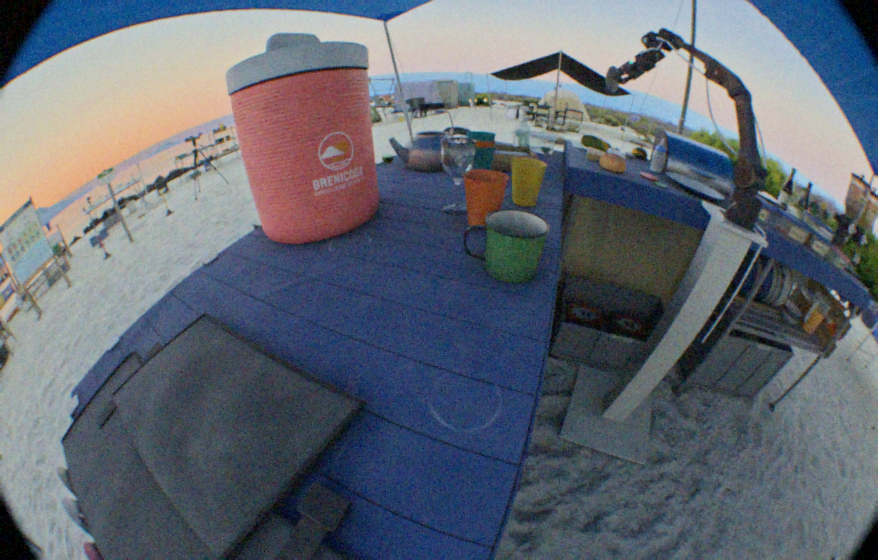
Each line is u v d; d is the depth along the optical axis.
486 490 0.191
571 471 0.892
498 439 0.227
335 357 0.297
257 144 0.366
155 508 0.122
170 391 0.203
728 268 0.506
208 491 0.147
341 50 0.327
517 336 0.322
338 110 0.385
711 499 0.640
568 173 0.749
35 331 1.040
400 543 0.156
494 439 0.227
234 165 5.917
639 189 0.683
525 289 0.389
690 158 0.797
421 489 0.192
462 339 0.320
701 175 0.796
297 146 0.380
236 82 0.297
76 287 1.821
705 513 0.603
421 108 0.770
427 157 0.810
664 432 0.952
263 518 0.148
